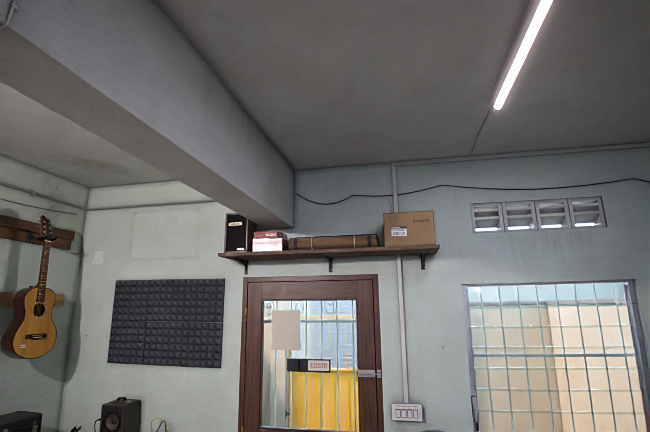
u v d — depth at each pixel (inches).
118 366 105.64
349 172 105.11
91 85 36.24
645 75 63.13
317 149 94.05
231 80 64.68
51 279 106.56
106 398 104.11
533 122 80.43
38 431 87.96
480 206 96.02
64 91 37.08
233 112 69.09
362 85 66.61
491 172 97.07
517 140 89.44
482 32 53.39
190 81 54.64
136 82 42.81
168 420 99.05
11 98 68.57
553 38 54.45
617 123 80.69
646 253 85.24
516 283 90.79
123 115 42.12
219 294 103.37
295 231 104.28
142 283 109.39
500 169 96.77
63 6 33.18
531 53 57.88
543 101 71.92
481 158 97.85
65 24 33.35
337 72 62.79
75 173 108.74
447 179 99.01
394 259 96.96
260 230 106.49
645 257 85.10
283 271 102.28
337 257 100.14
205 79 59.17
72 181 115.71
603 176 91.15
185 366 100.97
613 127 82.58
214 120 61.50
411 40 55.12
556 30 52.79
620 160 91.17
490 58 59.18
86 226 119.24
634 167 90.12
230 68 61.36
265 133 84.98
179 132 51.13
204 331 101.85
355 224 101.26
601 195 90.24
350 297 97.07
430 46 56.43
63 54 33.04
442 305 91.95
